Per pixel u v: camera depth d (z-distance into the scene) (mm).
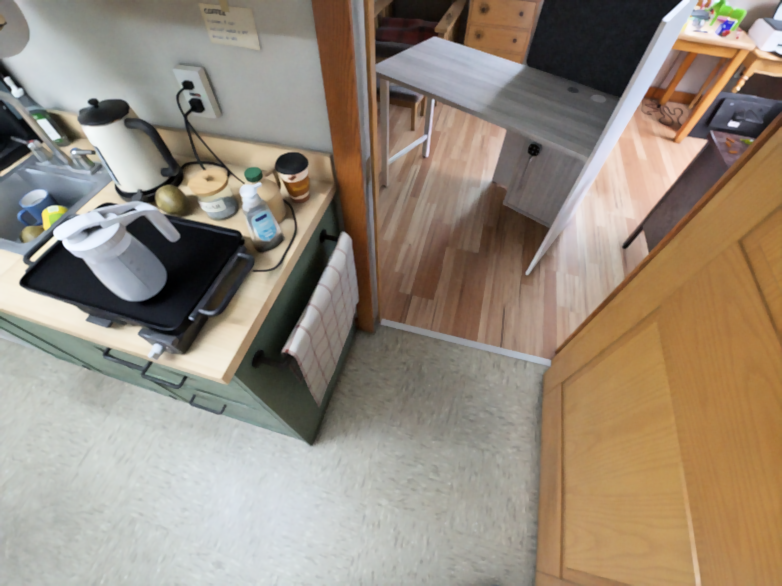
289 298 872
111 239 541
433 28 2682
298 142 907
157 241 760
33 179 1031
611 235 2105
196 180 819
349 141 842
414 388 1546
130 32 774
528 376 1581
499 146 2643
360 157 875
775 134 650
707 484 589
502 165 2247
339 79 723
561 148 1346
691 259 769
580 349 1246
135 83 889
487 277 1909
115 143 794
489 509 1277
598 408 1030
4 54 563
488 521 1255
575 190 1409
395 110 2942
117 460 1358
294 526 1242
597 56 1523
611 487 869
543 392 1516
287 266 802
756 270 600
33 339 1195
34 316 709
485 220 2169
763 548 467
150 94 906
